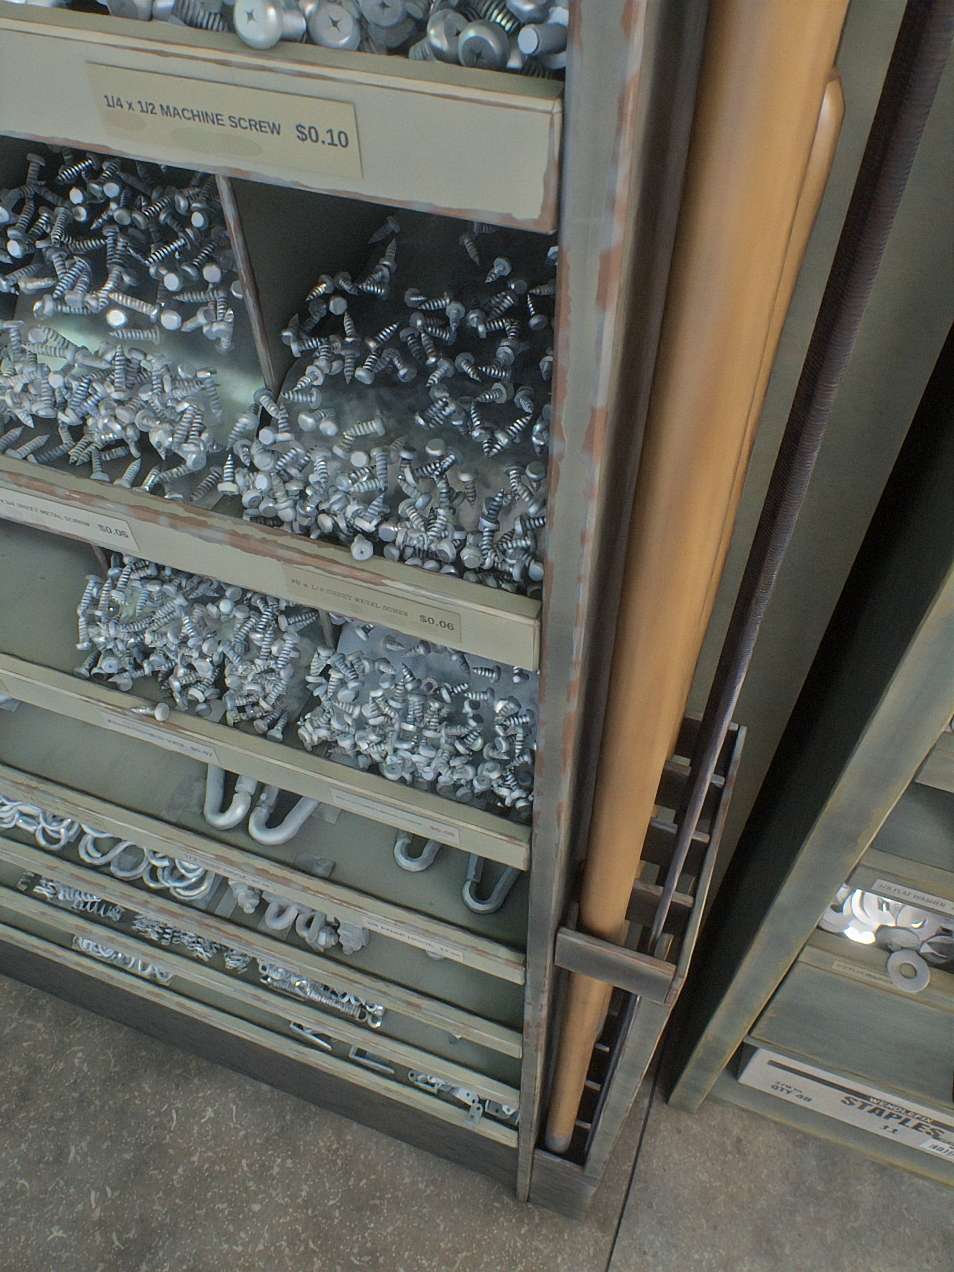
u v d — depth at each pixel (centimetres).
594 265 22.8
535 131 20.9
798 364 62.7
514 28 22.5
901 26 30.0
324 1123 136.4
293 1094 137.5
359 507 36.6
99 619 55.4
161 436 38.6
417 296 40.3
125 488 38.4
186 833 67.3
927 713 57.5
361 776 50.1
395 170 22.8
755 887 98.5
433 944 63.4
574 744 40.1
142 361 43.2
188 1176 132.7
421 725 51.2
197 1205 130.6
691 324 24.8
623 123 20.2
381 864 67.6
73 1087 139.9
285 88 22.2
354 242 43.9
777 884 81.7
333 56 21.9
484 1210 129.6
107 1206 130.8
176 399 38.2
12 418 43.9
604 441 27.3
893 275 56.3
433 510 36.9
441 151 22.0
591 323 24.1
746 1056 125.0
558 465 28.0
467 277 43.9
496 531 35.8
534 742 48.4
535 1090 82.9
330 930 80.7
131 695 53.5
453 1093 105.1
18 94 24.9
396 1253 126.9
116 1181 132.5
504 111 20.9
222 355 42.5
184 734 52.1
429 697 53.4
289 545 36.4
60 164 45.4
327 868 67.3
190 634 53.0
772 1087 124.9
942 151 50.6
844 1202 129.3
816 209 35.0
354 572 35.7
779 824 92.9
